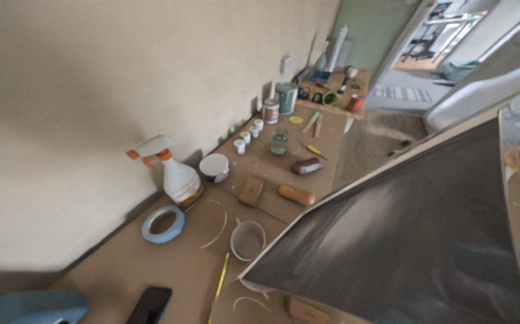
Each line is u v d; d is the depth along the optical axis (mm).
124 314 353
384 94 3069
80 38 304
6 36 260
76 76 312
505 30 3242
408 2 1893
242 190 535
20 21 264
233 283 110
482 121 63
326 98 1148
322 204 139
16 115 283
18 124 287
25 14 266
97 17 313
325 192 564
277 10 822
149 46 385
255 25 703
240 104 812
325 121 931
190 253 421
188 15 440
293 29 1080
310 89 1331
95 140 361
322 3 1439
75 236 406
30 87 283
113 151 394
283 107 952
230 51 617
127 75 367
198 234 454
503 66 1697
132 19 349
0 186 299
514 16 3152
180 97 493
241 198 510
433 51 4806
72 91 313
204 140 662
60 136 321
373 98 2962
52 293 330
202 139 649
